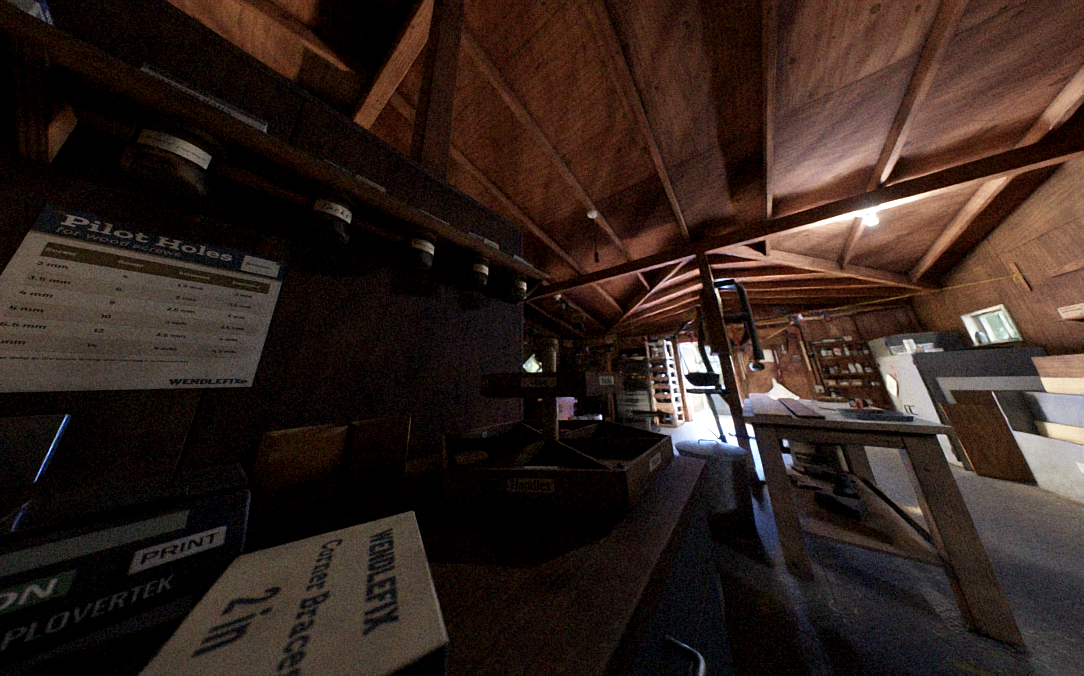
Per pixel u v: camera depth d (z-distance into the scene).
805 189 2.131
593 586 0.214
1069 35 1.255
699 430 4.146
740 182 2.126
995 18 1.227
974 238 2.438
